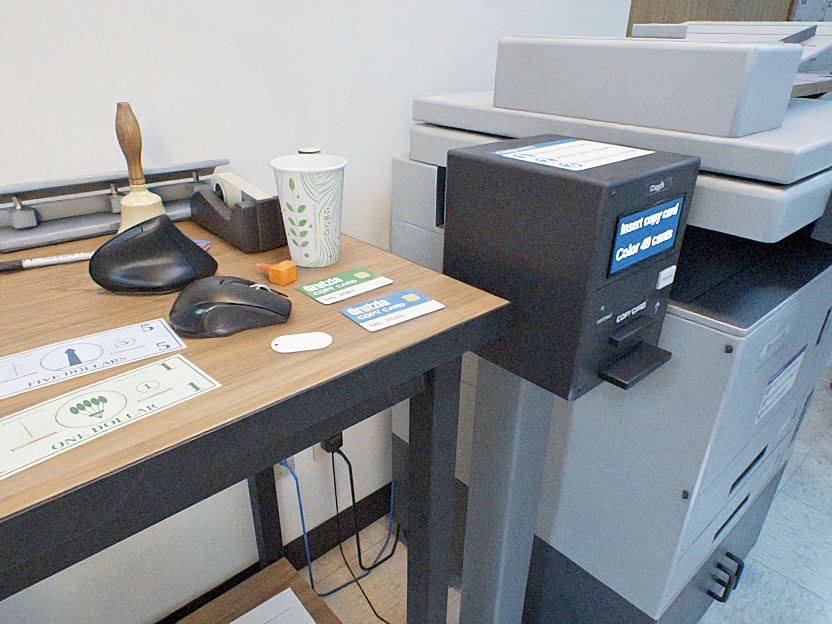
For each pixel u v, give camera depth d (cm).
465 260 66.4
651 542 87.1
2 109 70.7
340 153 105.8
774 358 82.9
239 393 42.1
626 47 69.2
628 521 89.2
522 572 94.2
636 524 88.2
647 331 68.4
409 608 77.4
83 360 45.5
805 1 223.6
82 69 74.8
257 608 109.6
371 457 142.3
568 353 59.4
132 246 55.4
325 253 63.9
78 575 99.5
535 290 60.2
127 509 36.0
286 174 59.0
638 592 91.9
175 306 49.9
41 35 70.8
